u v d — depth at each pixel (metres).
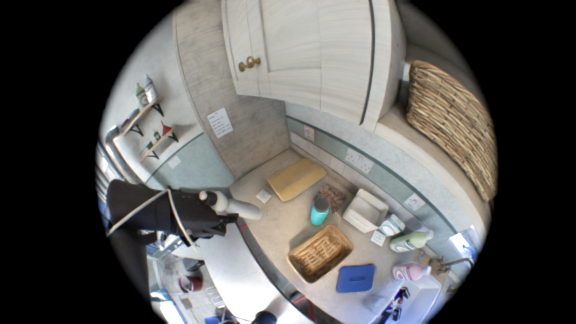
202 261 0.868
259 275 0.421
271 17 0.081
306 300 0.697
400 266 0.253
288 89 0.190
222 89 0.400
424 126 0.081
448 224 0.145
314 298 0.284
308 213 0.589
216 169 1.134
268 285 0.383
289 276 0.372
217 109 0.445
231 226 0.619
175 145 0.651
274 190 0.689
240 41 0.182
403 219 0.399
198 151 0.874
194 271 0.763
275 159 0.888
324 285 0.327
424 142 0.081
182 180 0.844
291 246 0.476
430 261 0.189
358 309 0.192
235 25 0.131
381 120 0.111
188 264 0.713
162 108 0.393
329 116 0.508
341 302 0.246
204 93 0.348
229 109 0.492
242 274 0.415
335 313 0.205
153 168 0.511
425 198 0.266
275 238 0.506
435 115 0.059
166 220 0.086
